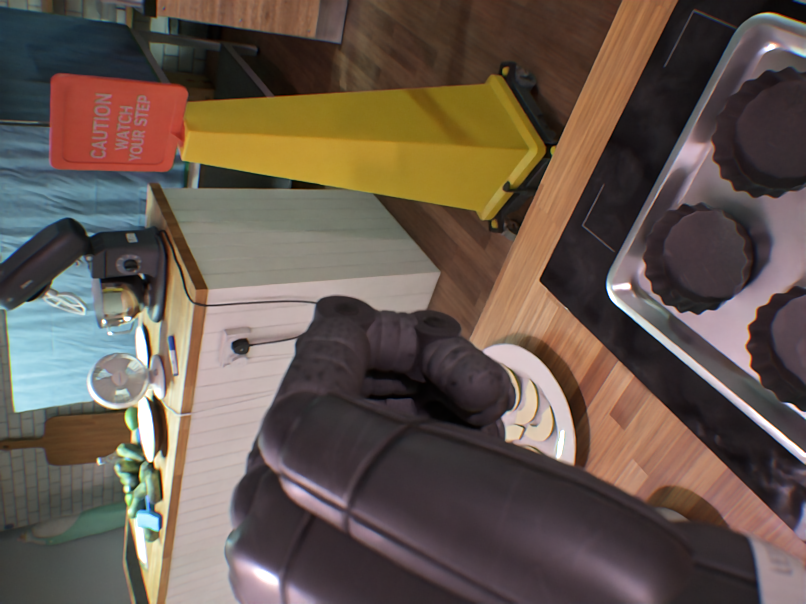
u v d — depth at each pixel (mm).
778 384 483
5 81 2389
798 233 473
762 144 486
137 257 2098
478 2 2100
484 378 132
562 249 669
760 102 485
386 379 155
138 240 2112
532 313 720
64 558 6483
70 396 2997
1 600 6025
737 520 538
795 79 462
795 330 478
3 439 5749
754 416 494
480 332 800
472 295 2256
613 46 600
